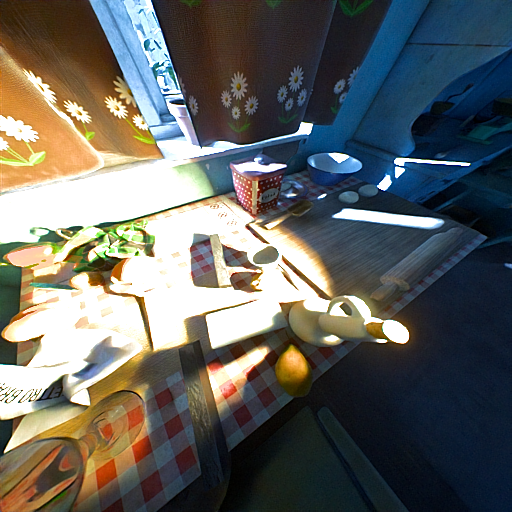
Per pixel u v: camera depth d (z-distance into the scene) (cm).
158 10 22.6
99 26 20.6
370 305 33.9
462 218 152.0
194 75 31.2
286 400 26.1
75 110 29.5
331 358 29.6
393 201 56.3
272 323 30.2
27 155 26.8
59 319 27.6
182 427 24.1
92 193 41.8
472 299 108.0
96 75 23.9
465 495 60.9
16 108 22.7
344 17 34.9
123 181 42.9
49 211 40.5
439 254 36.1
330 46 38.9
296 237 45.3
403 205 55.0
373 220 50.1
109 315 33.4
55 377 24.9
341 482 40.2
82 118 30.7
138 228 46.0
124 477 21.3
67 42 20.9
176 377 27.6
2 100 21.6
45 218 41.4
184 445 23.0
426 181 62.1
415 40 46.1
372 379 81.5
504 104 62.6
